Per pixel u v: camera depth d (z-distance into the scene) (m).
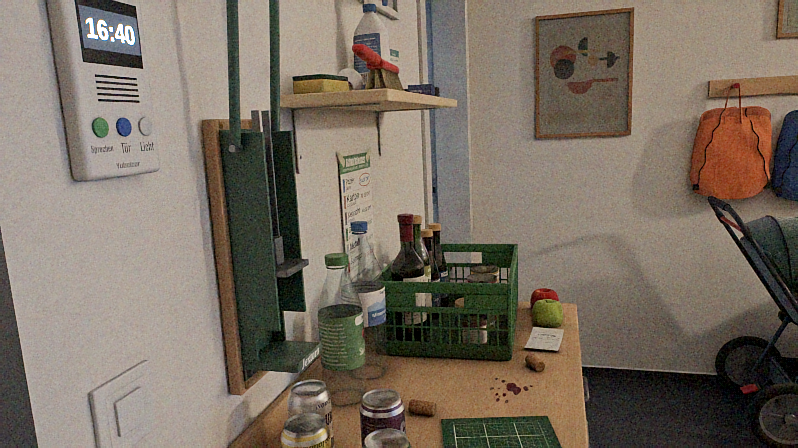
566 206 3.014
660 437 2.524
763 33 2.643
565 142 2.957
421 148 2.029
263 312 0.818
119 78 0.607
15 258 0.518
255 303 0.819
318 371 1.120
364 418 0.816
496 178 3.083
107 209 0.624
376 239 1.536
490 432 0.934
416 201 1.961
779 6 2.590
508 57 2.954
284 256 0.890
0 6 0.504
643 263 2.966
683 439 2.501
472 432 0.936
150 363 0.690
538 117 2.948
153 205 0.694
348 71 1.163
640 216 2.928
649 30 2.763
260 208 0.789
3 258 0.492
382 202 1.587
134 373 0.653
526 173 3.037
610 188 2.941
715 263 2.876
